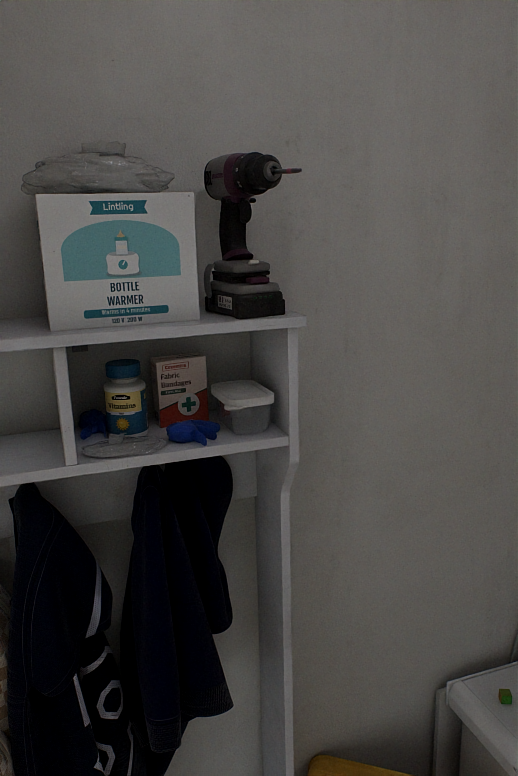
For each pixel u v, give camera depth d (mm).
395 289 1174
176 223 852
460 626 1424
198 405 1028
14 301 967
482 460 1334
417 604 1368
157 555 949
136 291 855
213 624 1057
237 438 953
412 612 1368
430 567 1356
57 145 937
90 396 1038
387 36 1060
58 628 926
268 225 1068
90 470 872
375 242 1139
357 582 1302
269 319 894
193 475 1038
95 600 984
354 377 1189
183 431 931
